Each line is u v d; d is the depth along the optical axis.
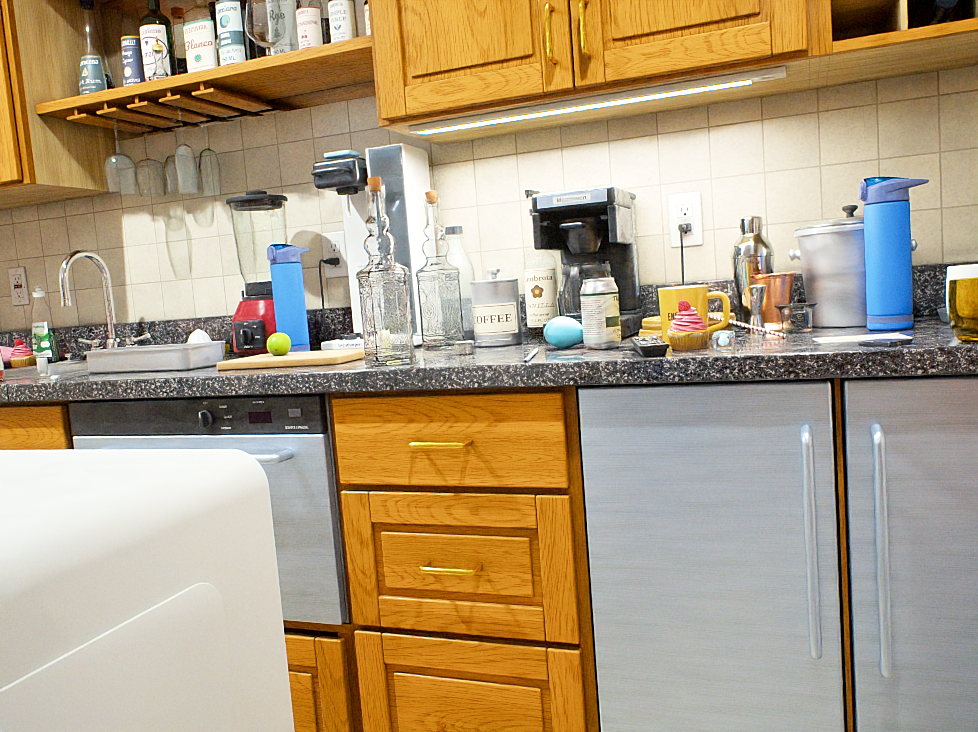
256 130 2.154
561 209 1.620
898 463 1.150
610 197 1.578
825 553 1.195
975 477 1.117
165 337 2.326
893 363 1.111
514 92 1.569
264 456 1.465
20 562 0.641
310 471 1.491
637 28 1.477
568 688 1.361
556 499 1.330
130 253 2.352
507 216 1.935
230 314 2.251
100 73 2.142
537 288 1.820
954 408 1.117
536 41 1.551
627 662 1.323
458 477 1.389
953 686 1.157
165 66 2.063
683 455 1.252
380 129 2.026
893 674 1.184
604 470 1.300
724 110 1.736
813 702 1.225
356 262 2.029
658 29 1.464
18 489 0.811
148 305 2.350
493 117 1.648
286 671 0.951
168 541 0.782
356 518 1.471
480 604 1.403
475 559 1.397
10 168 2.054
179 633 0.786
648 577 1.294
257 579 0.907
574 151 1.860
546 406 1.318
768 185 1.722
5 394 1.722
